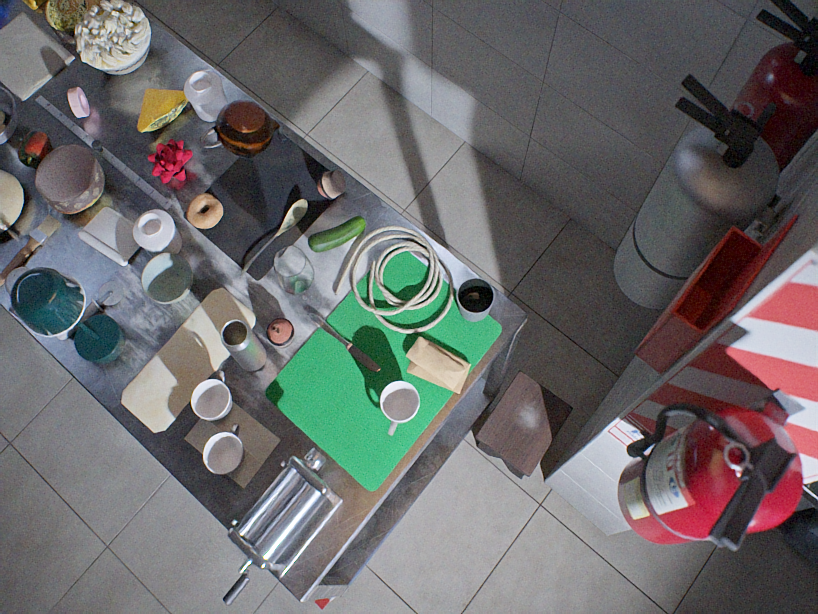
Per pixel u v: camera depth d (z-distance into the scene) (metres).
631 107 1.986
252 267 1.667
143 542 2.326
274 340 1.566
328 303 1.636
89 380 1.594
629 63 1.868
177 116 1.810
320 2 2.745
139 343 1.618
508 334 1.600
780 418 0.953
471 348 1.588
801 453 1.028
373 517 2.154
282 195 1.725
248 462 1.524
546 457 2.375
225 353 1.601
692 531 1.023
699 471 0.913
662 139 1.996
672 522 1.048
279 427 1.547
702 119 1.125
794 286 0.770
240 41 2.955
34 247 1.695
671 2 1.637
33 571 2.307
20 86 1.839
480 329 1.602
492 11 2.091
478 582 2.257
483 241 2.633
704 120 1.124
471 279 1.573
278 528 1.348
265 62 2.918
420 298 1.619
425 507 2.335
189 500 2.364
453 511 2.328
